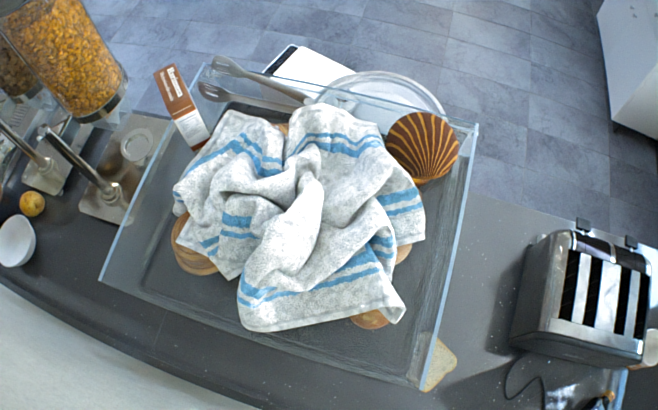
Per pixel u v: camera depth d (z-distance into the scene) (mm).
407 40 2425
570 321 719
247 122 592
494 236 983
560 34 2461
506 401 841
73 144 1087
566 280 798
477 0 2569
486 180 2073
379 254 504
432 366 869
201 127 548
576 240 774
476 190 2054
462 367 876
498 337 896
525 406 834
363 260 490
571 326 712
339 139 563
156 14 2614
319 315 490
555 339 707
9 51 732
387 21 2489
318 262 492
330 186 553
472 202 1016
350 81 1406
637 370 836
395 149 533
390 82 1416
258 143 567
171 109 489
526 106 2236
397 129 541
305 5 2564
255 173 550
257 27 2502
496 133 2172
